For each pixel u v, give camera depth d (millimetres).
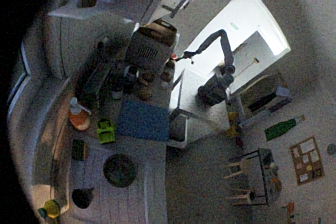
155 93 736
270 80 1613
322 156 1153
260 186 1984
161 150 576
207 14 877
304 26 764
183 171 1484
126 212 289
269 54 2992
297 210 1063
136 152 478
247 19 1804
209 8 814
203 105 959
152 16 170
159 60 723
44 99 105
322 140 1248
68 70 196
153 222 327
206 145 2022
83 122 294
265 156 1688
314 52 1037
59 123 207
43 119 95
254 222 1593
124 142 462
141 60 694
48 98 121
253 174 2252
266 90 1832
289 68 1476
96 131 345
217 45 2451
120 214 265
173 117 874
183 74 1015
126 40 726
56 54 96
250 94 1906
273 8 707
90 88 320
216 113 1026
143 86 636
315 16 426
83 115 284
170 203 1106
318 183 1007
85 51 261
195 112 852
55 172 131
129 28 621
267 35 2096
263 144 2336
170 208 1063
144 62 713
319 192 899
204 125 2252
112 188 315
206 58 2776
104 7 79
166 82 795
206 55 2695
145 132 558
